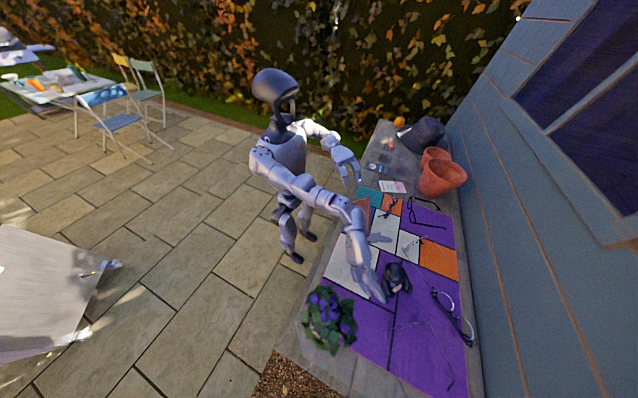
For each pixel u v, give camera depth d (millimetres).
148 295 1168
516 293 387
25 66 4431
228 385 910
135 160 2098
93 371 915
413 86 1703
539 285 350
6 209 1554
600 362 238
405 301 474
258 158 487
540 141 461
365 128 2281
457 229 640
